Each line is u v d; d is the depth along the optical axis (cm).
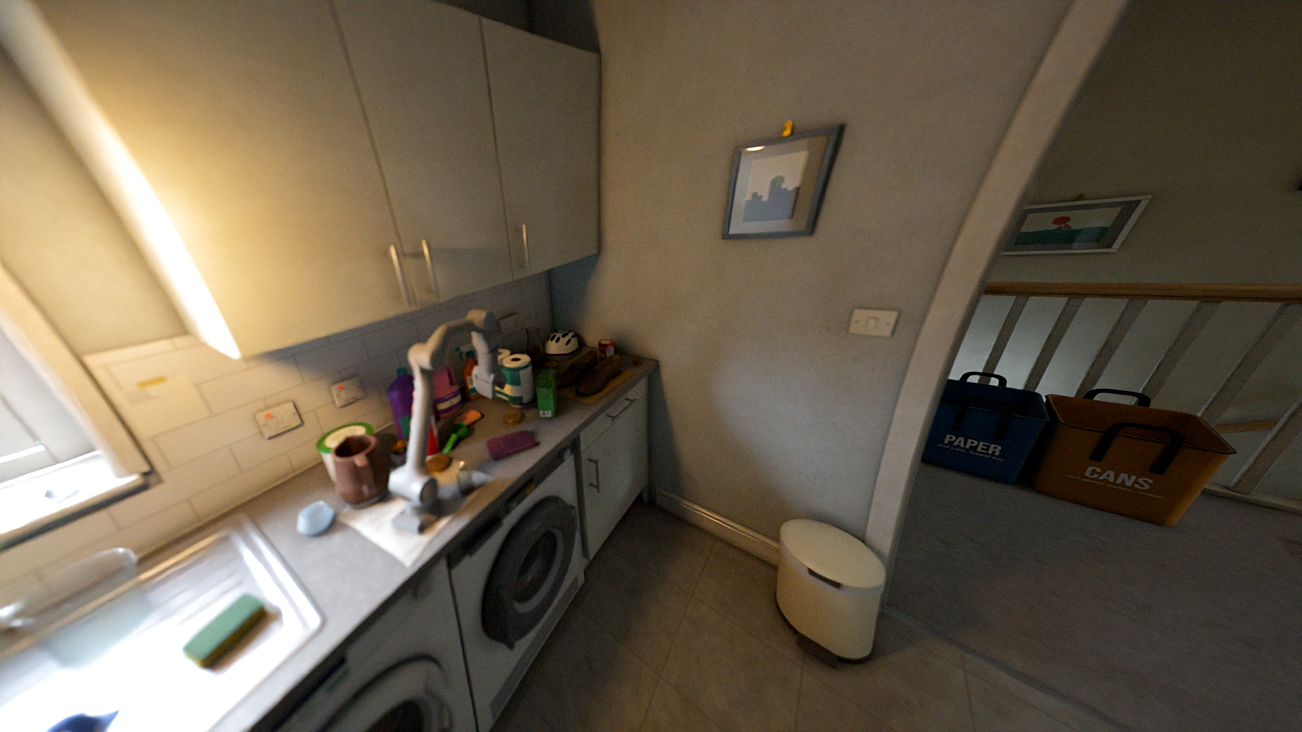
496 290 176.8
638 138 152.5
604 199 169.1
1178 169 252.8
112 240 93.5
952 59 106.9
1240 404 270.9
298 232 86.3
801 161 125.3
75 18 65.5
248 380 113.5
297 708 85.1
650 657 153.7
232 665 80.9
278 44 80.6
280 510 114.0
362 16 90.3
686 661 152.4
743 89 129.6
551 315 212.6
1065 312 218.6
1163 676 155.6
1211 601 177.0
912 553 188.7
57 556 98.5
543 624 155.3
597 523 170.7
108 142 71.5
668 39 137.8
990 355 236.6
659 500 210.7
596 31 150.8
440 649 113.4
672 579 177.9
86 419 95.3
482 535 114.2
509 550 124.4
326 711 90.7
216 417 110.5
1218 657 161.5
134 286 96.6
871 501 150.5
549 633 160.1
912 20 108.6
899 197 117.9
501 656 136.8
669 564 183.9
